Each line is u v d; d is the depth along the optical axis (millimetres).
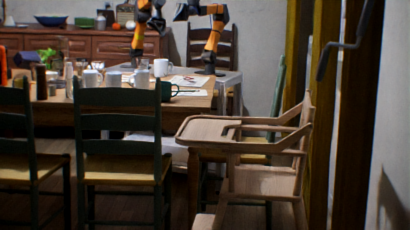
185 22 5246
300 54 5261
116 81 3291
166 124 3118
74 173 4396
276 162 4736
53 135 5305
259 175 2700
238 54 5285
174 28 5261
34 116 3140
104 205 3846
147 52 4840
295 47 4779
